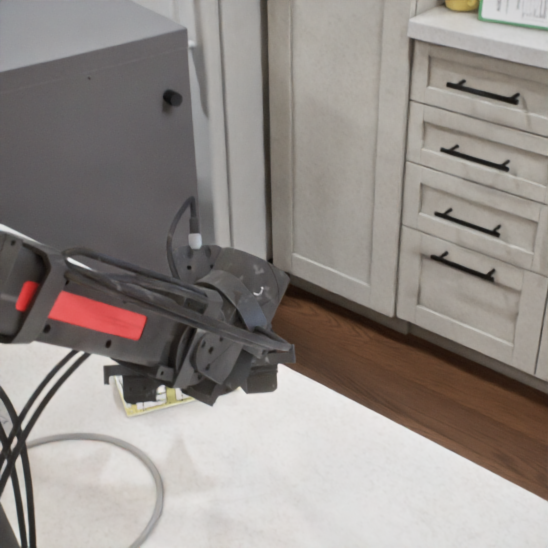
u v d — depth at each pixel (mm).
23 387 1072
